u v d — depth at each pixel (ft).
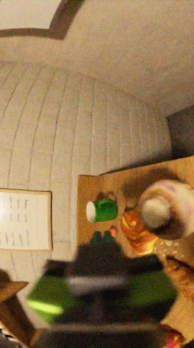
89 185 1.987
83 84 2.197
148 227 0.461
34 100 1.699
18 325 0.683
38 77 1.729
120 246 0.232
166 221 0.366
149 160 2.880
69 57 1.704
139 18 0.671
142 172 1.120
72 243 1.811
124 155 2.496
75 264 0.178
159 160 3.101
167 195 0.402
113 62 1.867
